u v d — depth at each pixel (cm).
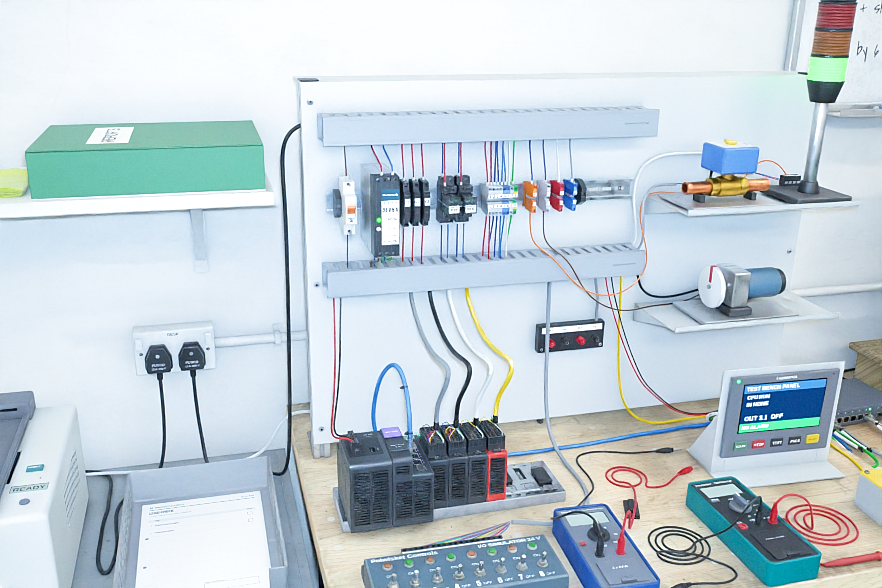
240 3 150.8
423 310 152.3
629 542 127.8
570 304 159.5
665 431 167.4
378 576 118.1
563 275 150.2
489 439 138.3
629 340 165.4
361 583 124.1
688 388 172.6
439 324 142.5
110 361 165.4
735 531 130.7
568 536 128.8
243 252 165.2
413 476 131.8
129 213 157.4
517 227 151.8
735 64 178.8
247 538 149.6
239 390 174.0
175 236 160.9
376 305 149.7
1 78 145.1
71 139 133.8
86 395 166.3
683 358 170.0
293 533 152.2
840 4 141.8
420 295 151.2
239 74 154.5
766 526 132.0
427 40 161.1
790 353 207.0
